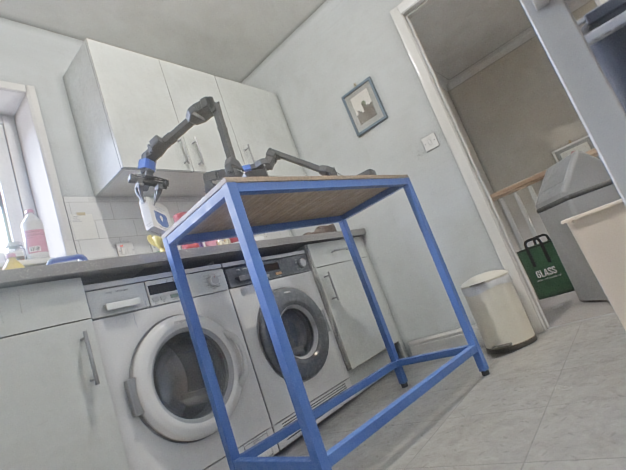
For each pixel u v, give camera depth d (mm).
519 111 4399
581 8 4006
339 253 2516
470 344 1791
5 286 1208
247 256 1174
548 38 578
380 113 2633
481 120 4639
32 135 2054
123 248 2109
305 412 1090
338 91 2825
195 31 2686
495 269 2284
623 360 1376
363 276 2154
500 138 4532
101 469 1205
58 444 1153
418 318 2584
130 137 2028
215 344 1666
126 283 1502
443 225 2445
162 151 1676
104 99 2001
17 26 2176
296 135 3077
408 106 2525
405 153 2559
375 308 2123
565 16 564
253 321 1866
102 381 1295
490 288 2048
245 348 1778
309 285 2245
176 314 1601
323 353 2053
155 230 1577
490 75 4549
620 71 642
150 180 1641
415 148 2517
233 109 2703
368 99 2673
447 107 2419
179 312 1614
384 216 2678
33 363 1182
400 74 2542
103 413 1263
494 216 2280
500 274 2066
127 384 1347
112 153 1982
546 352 1779
